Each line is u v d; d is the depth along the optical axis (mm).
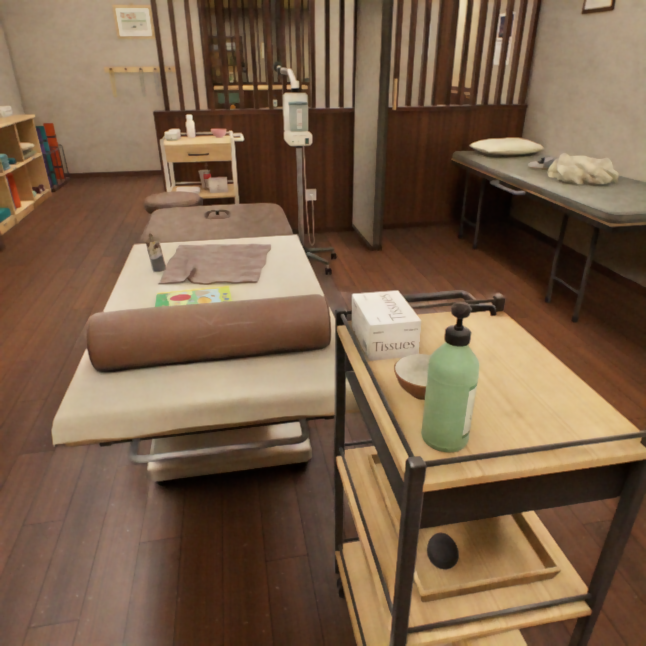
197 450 1173
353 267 3517
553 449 651
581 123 3465
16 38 5529
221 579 1402
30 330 2706
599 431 713
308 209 4113
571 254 3679
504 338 952
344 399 1083
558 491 713
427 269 3479
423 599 831
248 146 3814
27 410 2085
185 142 3273
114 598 1353
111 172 6298
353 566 1254
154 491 1690
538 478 693
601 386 2225
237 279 1823
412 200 4240
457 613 823
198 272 1880
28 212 4783
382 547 935
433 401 651
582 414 747
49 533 1540
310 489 1695
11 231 4290
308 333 1321
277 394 1205
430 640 786
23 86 5737
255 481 1728
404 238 4088
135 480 1734
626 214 2339
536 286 3212
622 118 3105
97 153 6180
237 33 3487
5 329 2717
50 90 5801
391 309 902
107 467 1790
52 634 1269
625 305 2959
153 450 1717
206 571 1424
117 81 5882
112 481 1731
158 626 1286
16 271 3470
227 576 1410
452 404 637
